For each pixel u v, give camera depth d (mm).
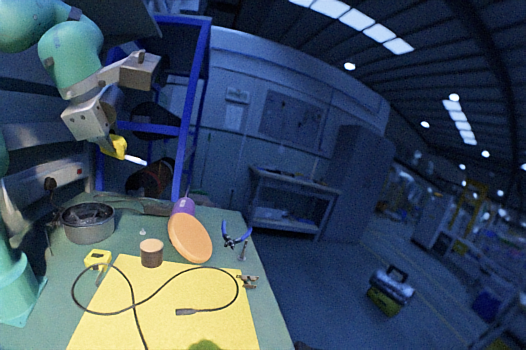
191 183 2554
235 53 1903
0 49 78
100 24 368
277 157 2519
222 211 823
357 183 2287
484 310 988
